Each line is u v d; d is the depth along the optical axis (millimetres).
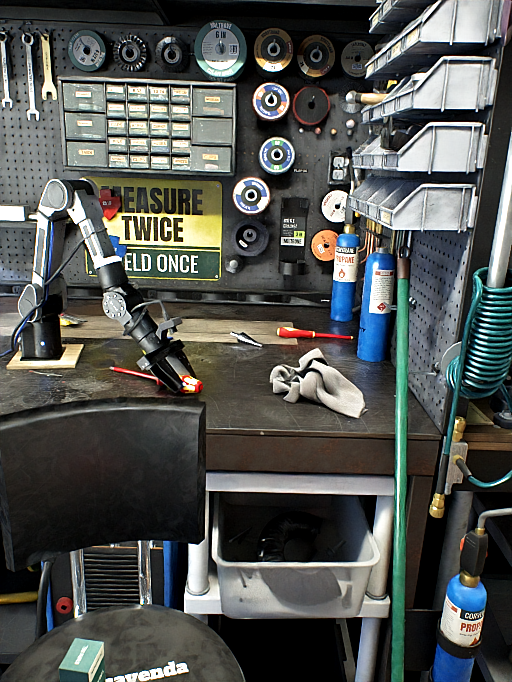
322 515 1435
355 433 1018
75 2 1558
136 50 1655
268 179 1790
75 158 1692
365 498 2092
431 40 830
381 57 1083
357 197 1213
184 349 1422
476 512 1619
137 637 810
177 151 1617
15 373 1227
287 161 1709
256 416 1065
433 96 854
